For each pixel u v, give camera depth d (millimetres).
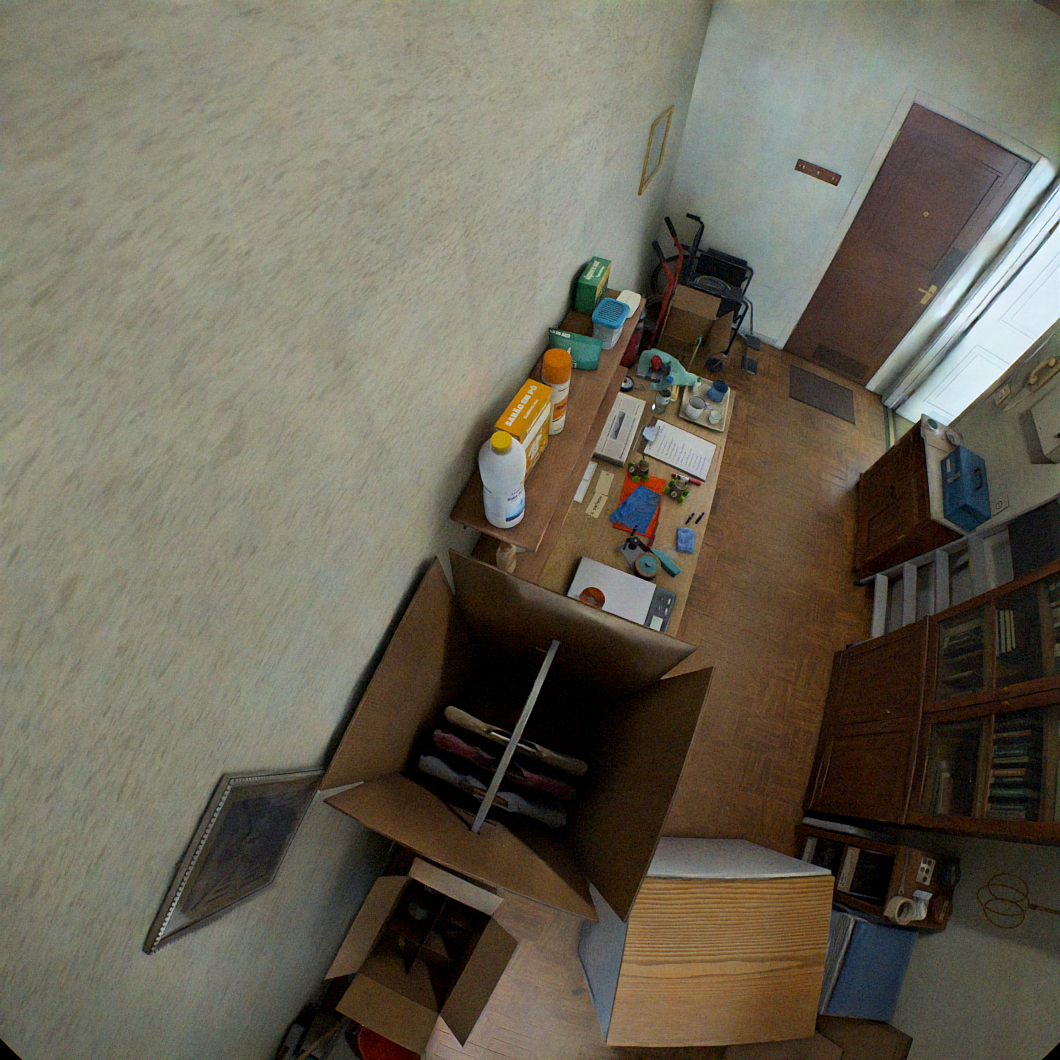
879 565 2375
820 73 1715
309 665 657
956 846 1227
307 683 667
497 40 439
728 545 2651
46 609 231
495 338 912
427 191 487
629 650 1081
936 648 1537
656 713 1069
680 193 2745
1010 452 1703
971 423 2071
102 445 248
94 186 171
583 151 916
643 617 1637
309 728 717
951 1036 775
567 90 690
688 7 1221
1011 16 1015
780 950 1101
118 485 271
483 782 1269
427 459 829
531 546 1021
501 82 499
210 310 296
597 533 1846
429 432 793
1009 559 1558
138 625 322
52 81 121
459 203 565
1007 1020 660
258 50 212
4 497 187
